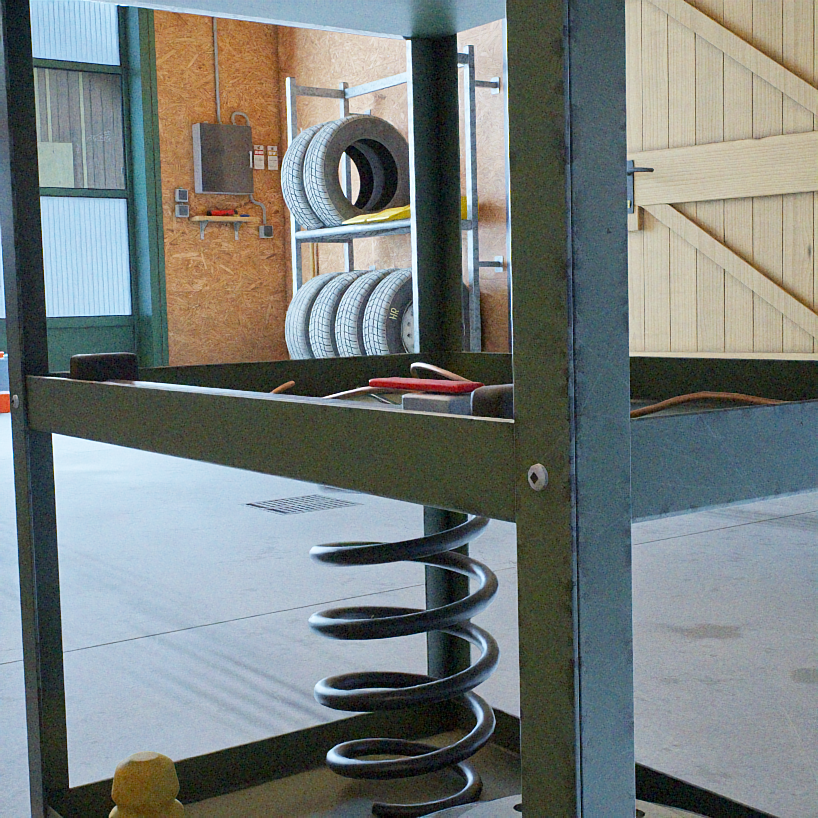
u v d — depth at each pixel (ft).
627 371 1.460
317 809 3.242
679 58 16.644
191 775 3.322
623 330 1.452
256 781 3.435
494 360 3.548
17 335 2.928
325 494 11.552
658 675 5.753
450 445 1.609
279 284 26.839
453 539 3.066
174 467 13.837
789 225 15.790
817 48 15.375
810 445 1.681
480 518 3.167
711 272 16.569
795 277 15.790
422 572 8.086
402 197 22.447
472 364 3.630
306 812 3.225
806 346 15.763
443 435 1.620
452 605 3.078
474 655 6.155
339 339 21.333
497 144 20.921
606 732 1.469
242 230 26.258
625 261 1.449
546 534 1.454
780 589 7.369
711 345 16.652
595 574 1.446
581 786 1.451
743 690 5.505
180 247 25.458
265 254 26.604
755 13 15.880
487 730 3.217
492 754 3.601
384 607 3.493
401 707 3.054
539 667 1.481
